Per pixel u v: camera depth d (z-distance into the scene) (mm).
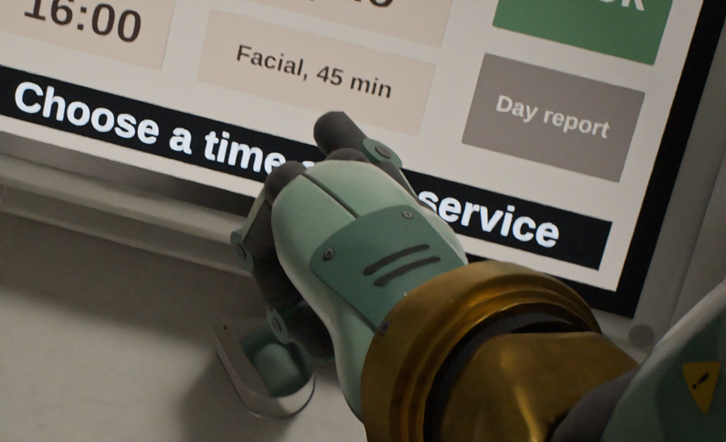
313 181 590
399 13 654
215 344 723
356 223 572
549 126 656
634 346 678
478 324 517
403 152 670
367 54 660
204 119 680
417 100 662
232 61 670
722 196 731
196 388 719
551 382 496
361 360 550
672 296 670
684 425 435
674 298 671
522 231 670
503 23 648
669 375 440
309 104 670
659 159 654
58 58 684
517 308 521
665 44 642
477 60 656
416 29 655
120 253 735
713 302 435
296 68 667
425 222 577
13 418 719
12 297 732
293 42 664
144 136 686
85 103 687
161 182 691
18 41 685
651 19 639
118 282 731
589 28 643
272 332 693
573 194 663
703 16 637
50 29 679
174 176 690
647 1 637
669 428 439
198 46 673
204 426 715
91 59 682
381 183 589
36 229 739
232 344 693
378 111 666
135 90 682
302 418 714
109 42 677
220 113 679
